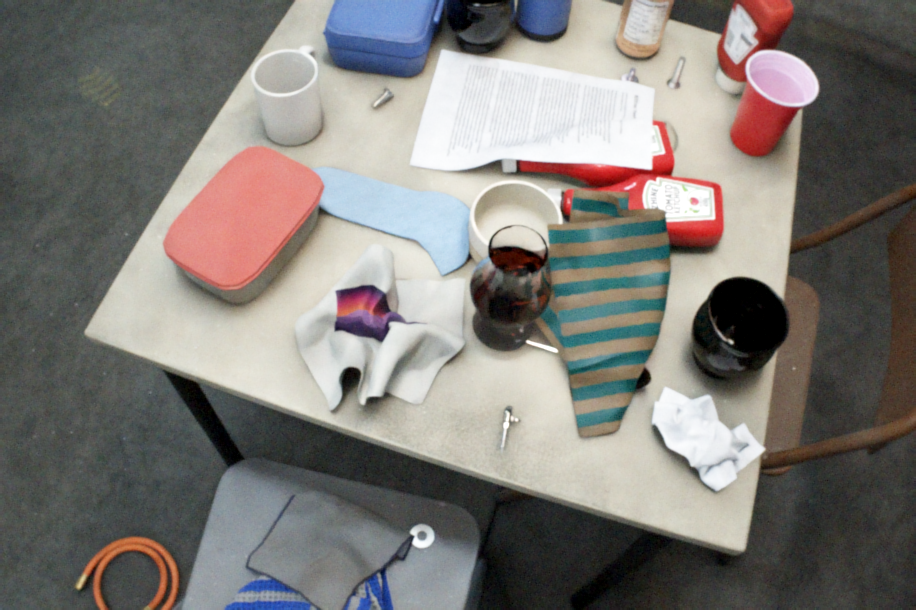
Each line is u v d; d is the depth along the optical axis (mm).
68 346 1645
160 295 882
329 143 1000
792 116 949
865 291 1807
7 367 1611
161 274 895
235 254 841
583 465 807
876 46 2256
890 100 2140
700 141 1031
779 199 991
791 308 1243
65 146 1916
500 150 972
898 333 1013
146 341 853
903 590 1455
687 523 780
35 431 1545
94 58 2073
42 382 1600
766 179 1006
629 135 963
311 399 830
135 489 1501
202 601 984
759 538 1507
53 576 1403
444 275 909
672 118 1049
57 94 2004
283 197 881
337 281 901
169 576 1422
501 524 1507
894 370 980
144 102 1996
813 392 1671
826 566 1480
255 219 864
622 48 1092
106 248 1771
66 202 1830
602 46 1112
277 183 890
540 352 869
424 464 1560
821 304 1783
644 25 1040
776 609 1437
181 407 1592
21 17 2157
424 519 1055
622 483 799
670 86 1076
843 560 1486
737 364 789
